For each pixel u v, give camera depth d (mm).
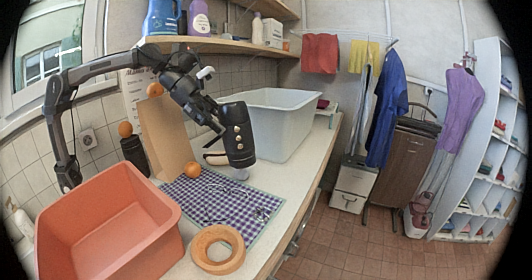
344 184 1243
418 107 890
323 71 975
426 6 479
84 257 164
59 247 115
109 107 428
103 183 299
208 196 440
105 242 233
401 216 1105
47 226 111
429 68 715
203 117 332
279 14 1045
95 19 283
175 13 464
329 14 1005
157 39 342
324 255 987
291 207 404
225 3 747
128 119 510
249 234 327
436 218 775
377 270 746
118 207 333
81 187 238
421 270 558
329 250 1020
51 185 226
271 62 1347
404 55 813
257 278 232
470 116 461
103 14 310
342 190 1275
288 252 705
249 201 417
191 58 348
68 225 178
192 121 806
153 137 431
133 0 346
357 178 1159
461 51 432
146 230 304
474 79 349
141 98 540
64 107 202
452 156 762
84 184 247
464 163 572
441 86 685
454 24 367
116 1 289
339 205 1337
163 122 465
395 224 1047
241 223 356
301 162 603
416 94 867
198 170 505
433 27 535
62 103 190
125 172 359
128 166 339
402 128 929
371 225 1155
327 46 896
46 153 212
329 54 913
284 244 304
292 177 522
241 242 276
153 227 317
